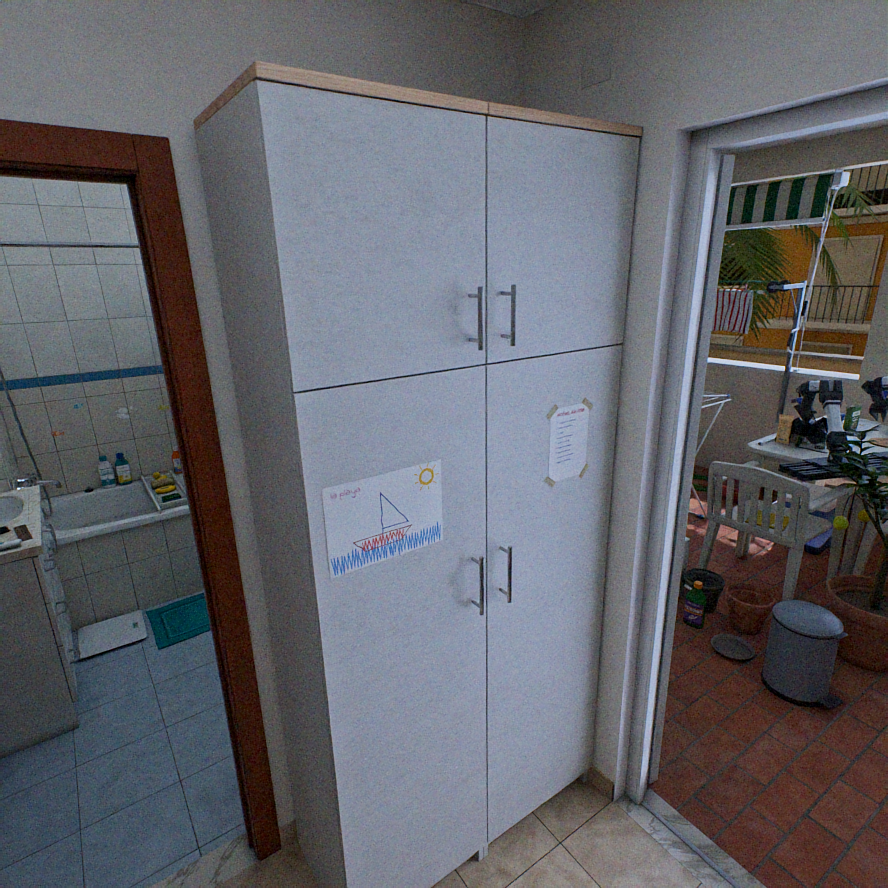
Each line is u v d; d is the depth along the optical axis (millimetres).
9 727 2276
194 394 1379
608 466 1679
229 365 1417
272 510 1358
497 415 1376
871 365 3830
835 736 2280
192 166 1268
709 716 2382
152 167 1220
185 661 2800
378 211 1073
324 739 1380
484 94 1636
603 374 1562
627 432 1638
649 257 1469
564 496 1598
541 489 1535
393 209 1089
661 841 1885
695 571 3161
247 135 984
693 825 1935
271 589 1529
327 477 1152
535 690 1749
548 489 1551
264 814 1817
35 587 2201
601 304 1487
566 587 1710
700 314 1545
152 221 1243
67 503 3407
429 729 1517
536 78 1658
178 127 1237
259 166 968
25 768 2240
